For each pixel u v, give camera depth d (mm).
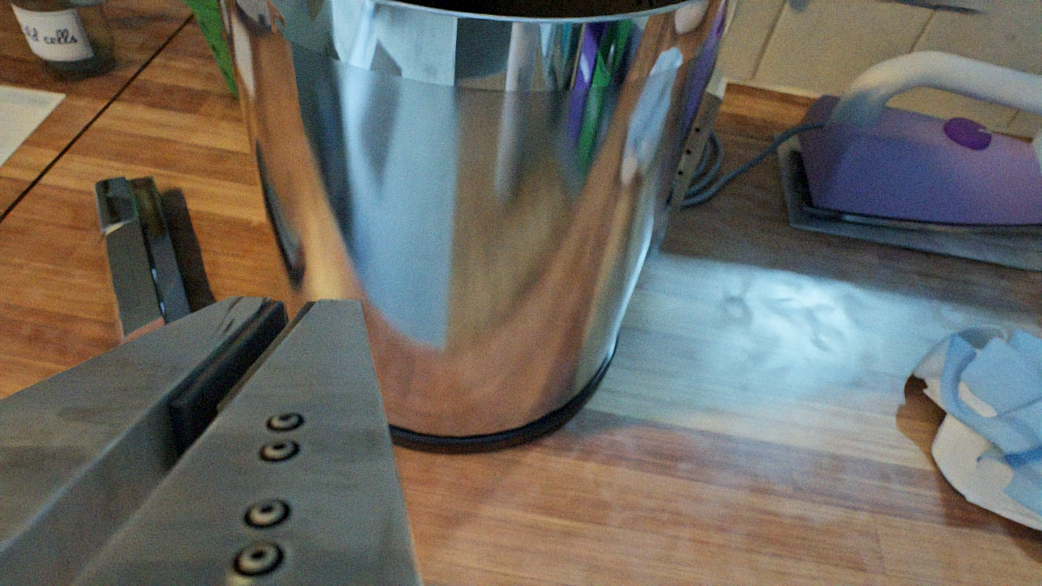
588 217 309
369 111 256
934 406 515
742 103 763
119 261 482
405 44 231
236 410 70
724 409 493
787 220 639
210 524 53
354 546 51
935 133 615
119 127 622
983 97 577
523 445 457
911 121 624
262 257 539
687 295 562
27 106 627
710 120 467
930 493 466
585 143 272
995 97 573
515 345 368
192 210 564
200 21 602
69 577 57
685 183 510
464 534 413
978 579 429
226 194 580
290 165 305
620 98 261
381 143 267
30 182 565
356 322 94
